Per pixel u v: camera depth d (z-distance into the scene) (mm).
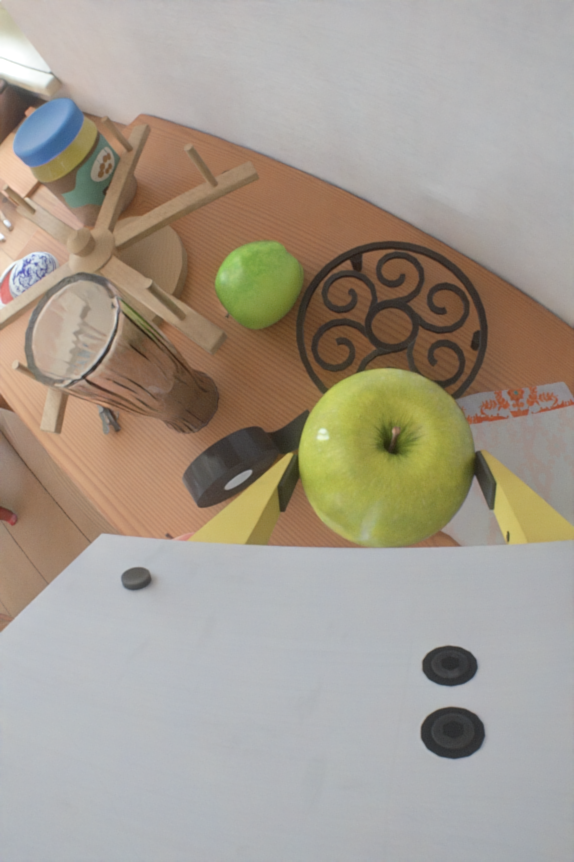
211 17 325
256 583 82
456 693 51
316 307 458
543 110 222
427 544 388
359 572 82
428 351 393
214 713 53
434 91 268
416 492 159
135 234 447
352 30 259
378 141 367
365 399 172
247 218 501
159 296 367
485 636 60
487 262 420
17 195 463
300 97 373
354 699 54
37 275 536
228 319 479
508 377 398
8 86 721
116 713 53
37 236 589
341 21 257
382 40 253
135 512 461
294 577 83
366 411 171
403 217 458
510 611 64
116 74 525
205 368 474
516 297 410
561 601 63
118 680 59
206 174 413
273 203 497
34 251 583
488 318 413
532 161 264
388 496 160
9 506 1461
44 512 1417
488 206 345
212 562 90
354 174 444
